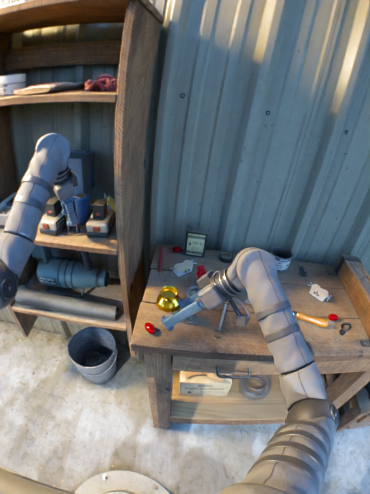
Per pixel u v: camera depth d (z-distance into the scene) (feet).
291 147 2.943
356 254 4.007
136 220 2.859
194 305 1.889
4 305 1.260
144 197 3.231
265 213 3.480
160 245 3.485
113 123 2.623
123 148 1.903
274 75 2.423
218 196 3.295
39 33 1.791
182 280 3.031
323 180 3.117
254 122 2.654
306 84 2.484
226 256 3.576
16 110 2.251
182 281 3.017
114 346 4.406
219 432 4.099
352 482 3.501
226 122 2.726
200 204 3.348
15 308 2.920
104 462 3.211
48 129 2.532
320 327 2.837
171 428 3.988
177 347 2.304
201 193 3.256
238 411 3.822
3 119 2.137
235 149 2.919
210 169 3.054
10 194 2.650
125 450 3.476
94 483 2.791
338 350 2.604
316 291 3.205
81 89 1.995
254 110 2.572
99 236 2.533
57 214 2.433
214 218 3.486
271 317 1.618
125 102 1.675
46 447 3.064
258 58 2.262
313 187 3.174
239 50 2.233
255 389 3.978
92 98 1.600
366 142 2.902
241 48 2.225
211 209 3.398
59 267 3.116
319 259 4.020
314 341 2.657
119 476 3.000
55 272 3.093
